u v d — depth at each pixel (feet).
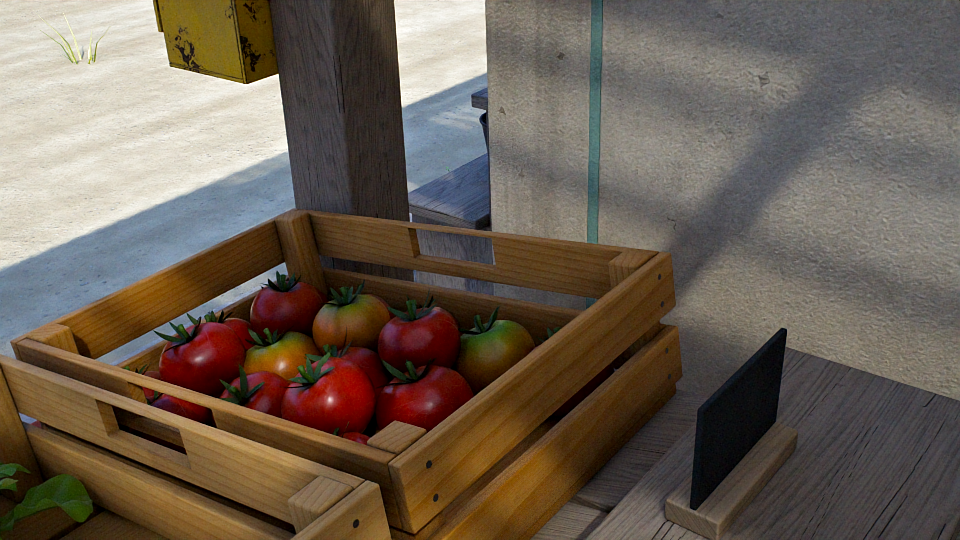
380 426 2.305
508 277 2.642
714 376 3.403
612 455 2.262
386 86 3.027
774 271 3.106
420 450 1.707
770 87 2.881
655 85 3.107
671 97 3.089
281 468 1.748
